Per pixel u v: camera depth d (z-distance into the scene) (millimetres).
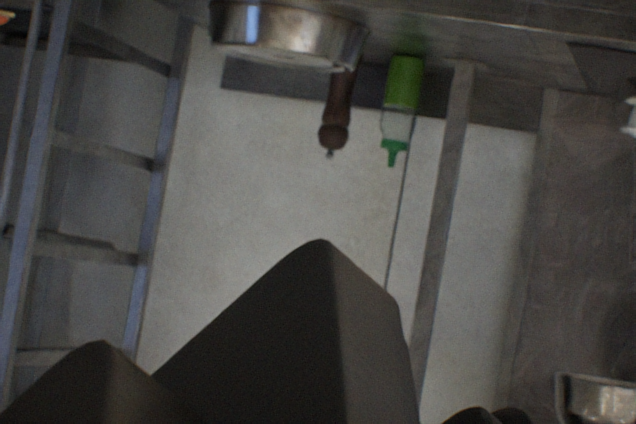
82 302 3000
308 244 89
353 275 86
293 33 2390
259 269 2930
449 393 2836
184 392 88
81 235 3011
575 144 2794
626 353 2747
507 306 2826
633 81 2531
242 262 2938
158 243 2976
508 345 2786
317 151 2923
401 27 2414
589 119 2792
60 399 79
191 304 2953
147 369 2962
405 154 2887
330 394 75
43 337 3012
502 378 2784
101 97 3023
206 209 2961
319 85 2915
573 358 2766
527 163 2837
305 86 2921
